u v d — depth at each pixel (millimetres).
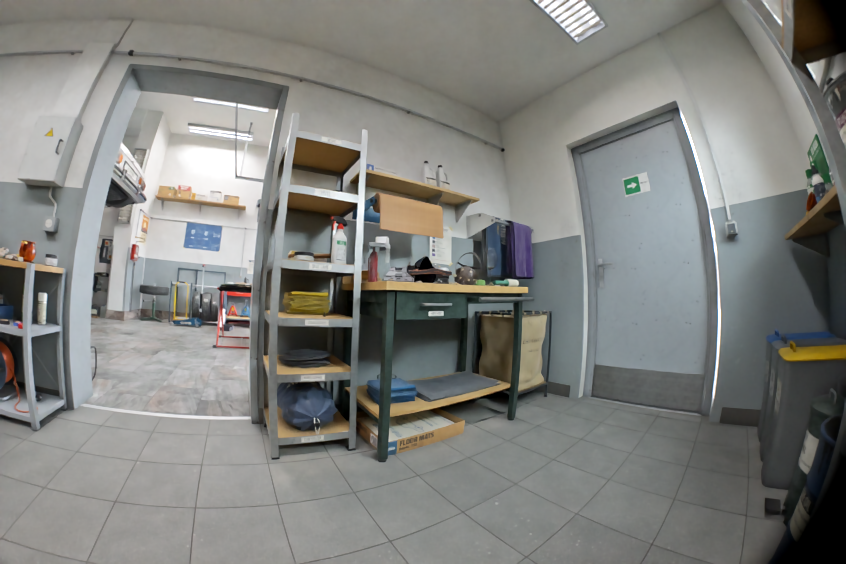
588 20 1231
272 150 1674
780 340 461
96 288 3944
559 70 1850
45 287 975
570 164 2020
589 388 1711
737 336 790
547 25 1444
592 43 1470
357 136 1962
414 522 711
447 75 2162
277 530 626
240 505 714
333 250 1401
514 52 1777
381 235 1941
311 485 911
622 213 1667
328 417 1249
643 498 545
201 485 768
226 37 1600
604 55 1540
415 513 760
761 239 710
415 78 2239
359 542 613
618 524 480
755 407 579
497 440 1286
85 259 1200
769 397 434
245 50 1658
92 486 521
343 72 1986
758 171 704
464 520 700
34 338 896
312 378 1216
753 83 618
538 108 2278
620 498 598
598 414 1372
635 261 1555
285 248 1651
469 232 2272
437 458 1156
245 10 1460
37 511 282
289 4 1462
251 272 6093
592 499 651
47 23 913
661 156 1365
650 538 361
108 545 332
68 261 1059
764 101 583
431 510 773
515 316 1653
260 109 4937
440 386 1625
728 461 466
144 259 5062
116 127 1324
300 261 1268
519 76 2032
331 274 1729
